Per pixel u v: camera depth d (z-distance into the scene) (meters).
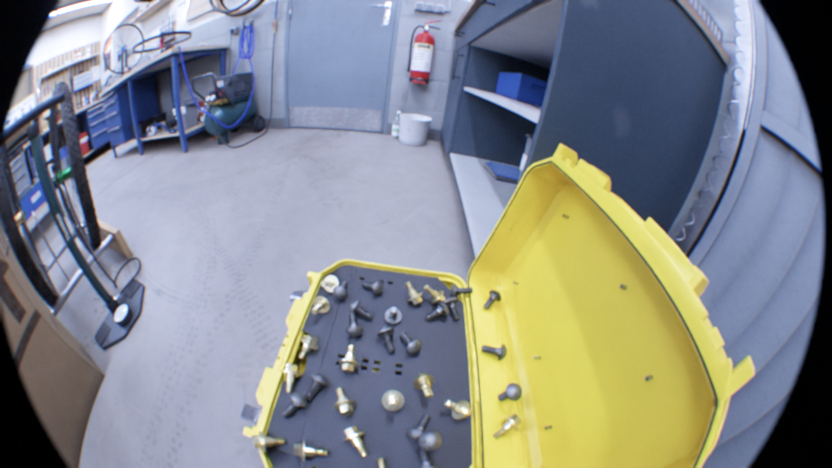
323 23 1.356
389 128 1.876
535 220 0.430
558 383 0.261
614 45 0.233
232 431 0.269
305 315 0.410
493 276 0.522
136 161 1.221
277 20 1.297
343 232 0.818
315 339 0.354
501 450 0.235
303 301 0.426
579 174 0.245
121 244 0.451
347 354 0.343
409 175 1.268
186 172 1.079
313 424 0.257
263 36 1.369
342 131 1.878
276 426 0.238
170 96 1.567
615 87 0.279
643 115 0.293
